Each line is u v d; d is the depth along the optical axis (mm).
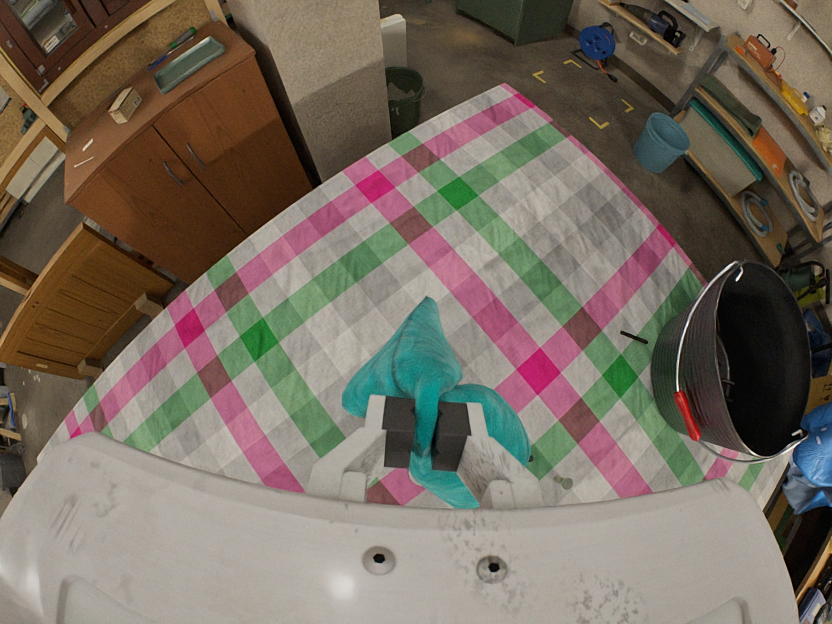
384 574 50
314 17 760
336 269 644
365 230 666
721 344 590
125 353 598
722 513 57
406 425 99
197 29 833
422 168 706
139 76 732
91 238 876
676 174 1620
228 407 574
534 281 636
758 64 848
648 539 56
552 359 597
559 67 1848
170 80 697
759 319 480
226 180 1043
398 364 128
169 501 53
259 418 569
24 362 860
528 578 51
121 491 50
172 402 573
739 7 789
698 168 1523
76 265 885
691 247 1488
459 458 102
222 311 624
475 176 700
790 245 1423
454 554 55
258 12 639
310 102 1046
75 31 440
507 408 153
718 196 1502
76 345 1121
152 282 1291
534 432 562
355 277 640
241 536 52
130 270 1139
